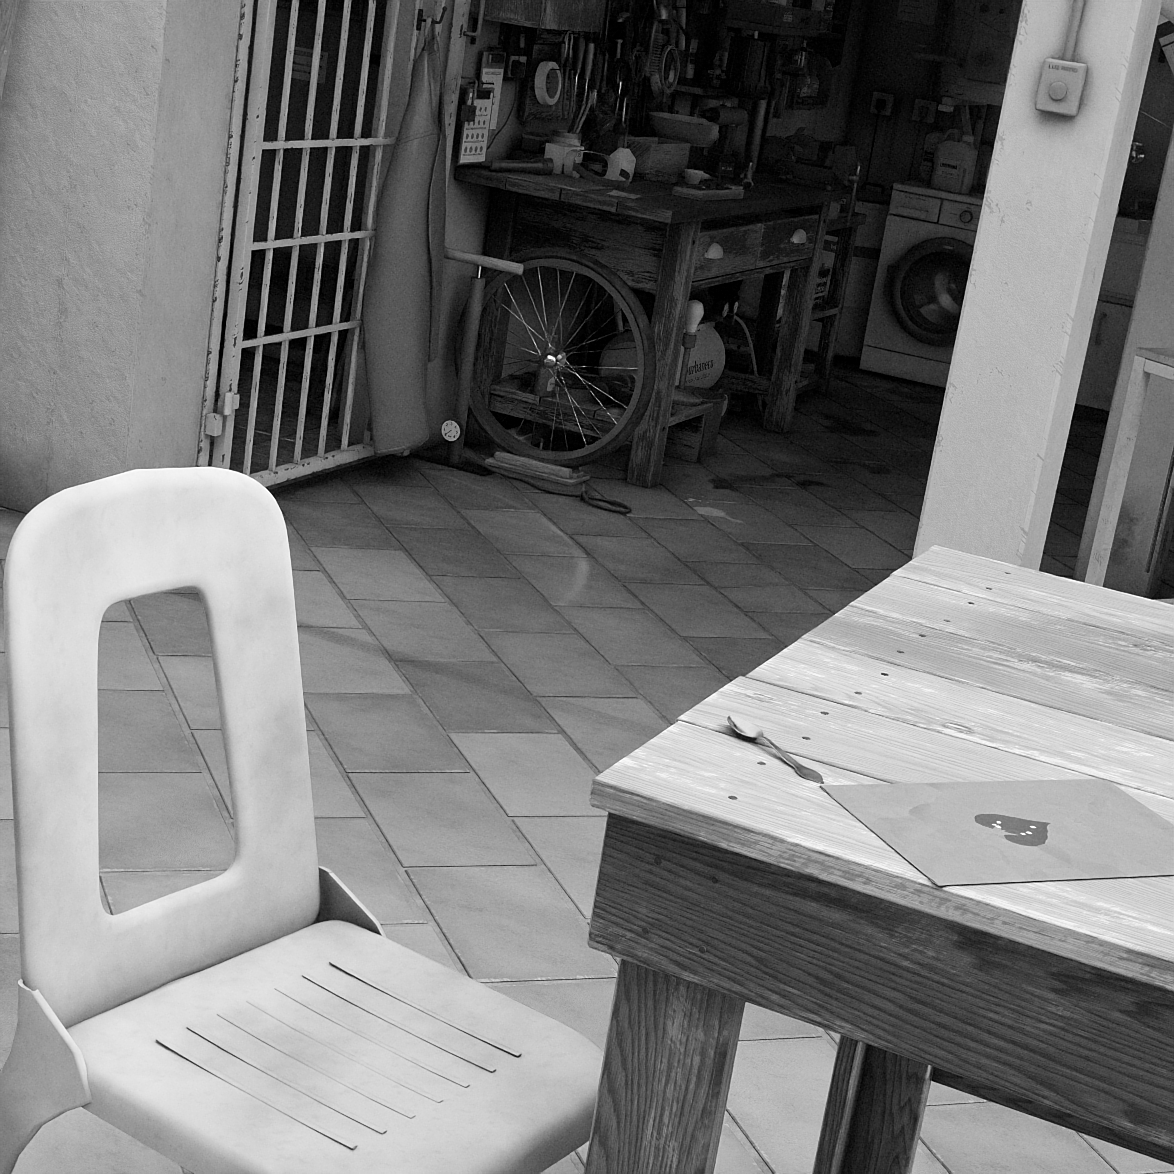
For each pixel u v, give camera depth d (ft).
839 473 20.589
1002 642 6.640
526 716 12.984
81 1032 5.928
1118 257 24.615
